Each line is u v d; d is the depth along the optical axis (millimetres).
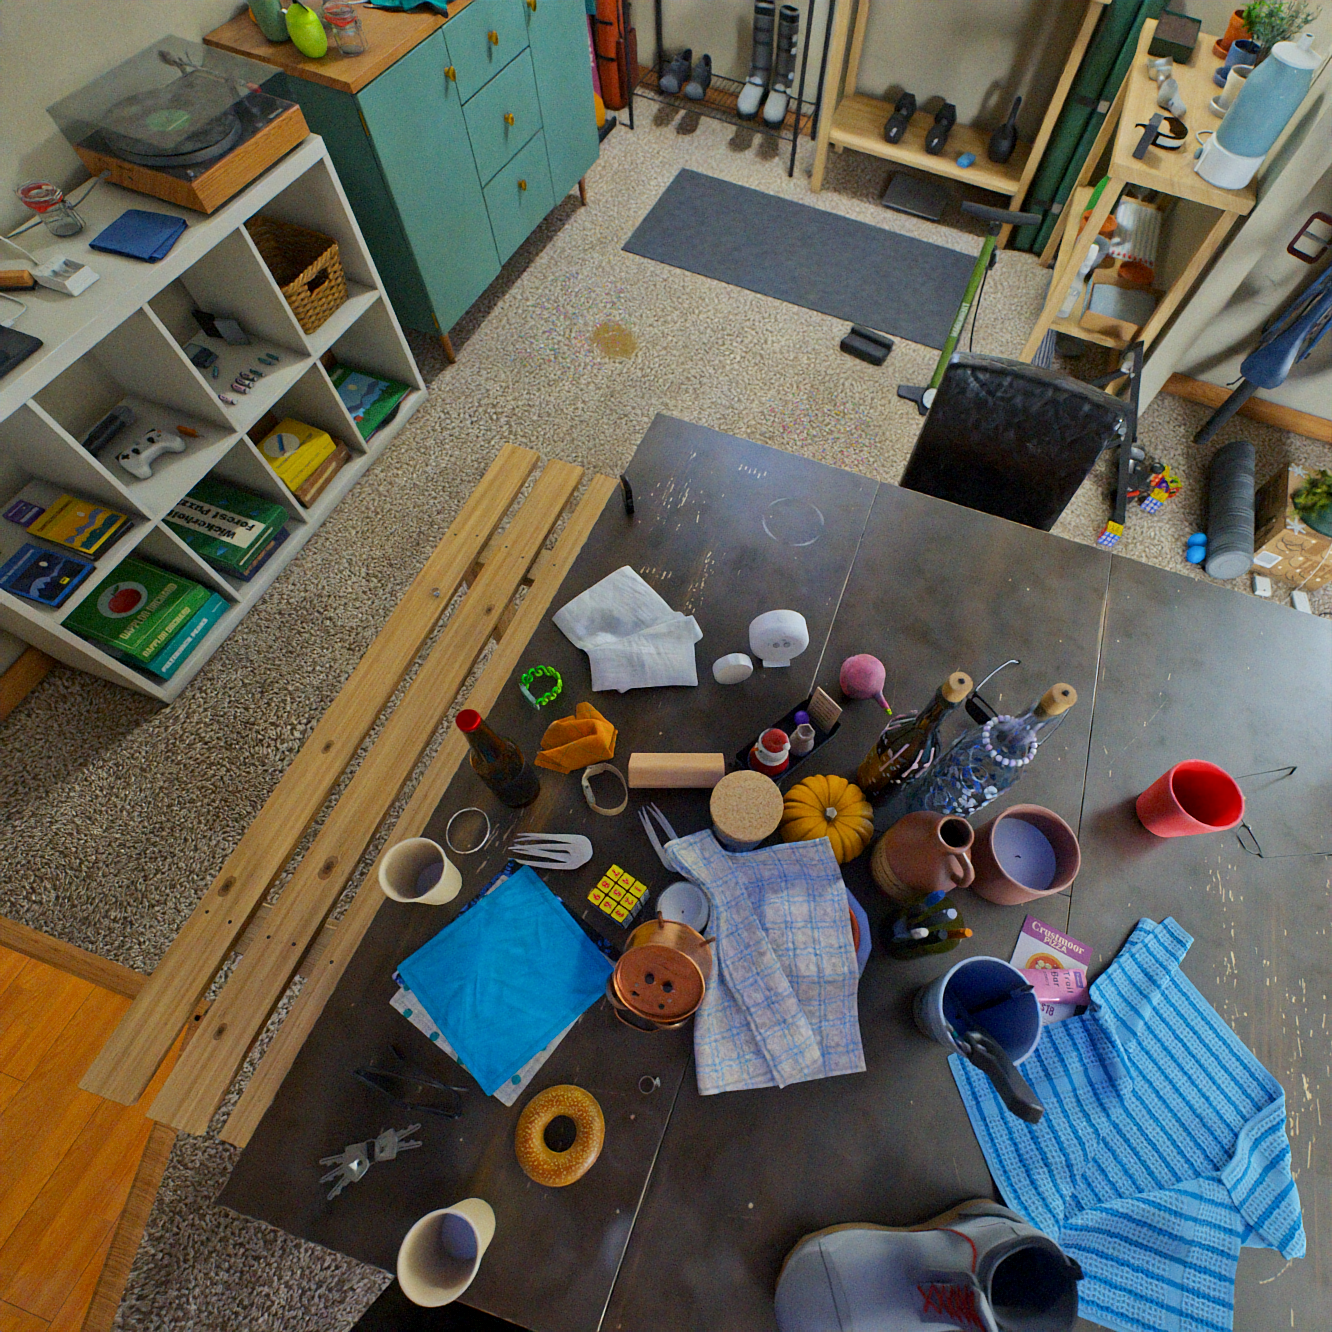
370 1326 681
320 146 1711
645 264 2817
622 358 2575
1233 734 1034
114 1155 1442
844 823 856
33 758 1772
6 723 1804
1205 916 912
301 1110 737
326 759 1198
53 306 1387
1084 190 2738
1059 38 2748
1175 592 1140
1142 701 1045
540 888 851
